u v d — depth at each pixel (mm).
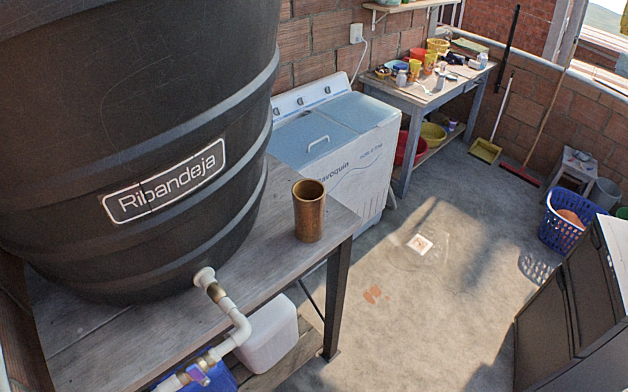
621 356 843
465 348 1525
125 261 513
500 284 1799
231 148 535
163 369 592
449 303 1732
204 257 629
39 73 250
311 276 1898
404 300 1763
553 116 2274
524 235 2075
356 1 1716
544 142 2430
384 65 2208
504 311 1664
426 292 1794
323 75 1849
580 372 982
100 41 269
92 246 447
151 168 408
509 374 1389
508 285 1789
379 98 2080
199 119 430
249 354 1178
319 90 1712
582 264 1083
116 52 289
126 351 591
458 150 2826
